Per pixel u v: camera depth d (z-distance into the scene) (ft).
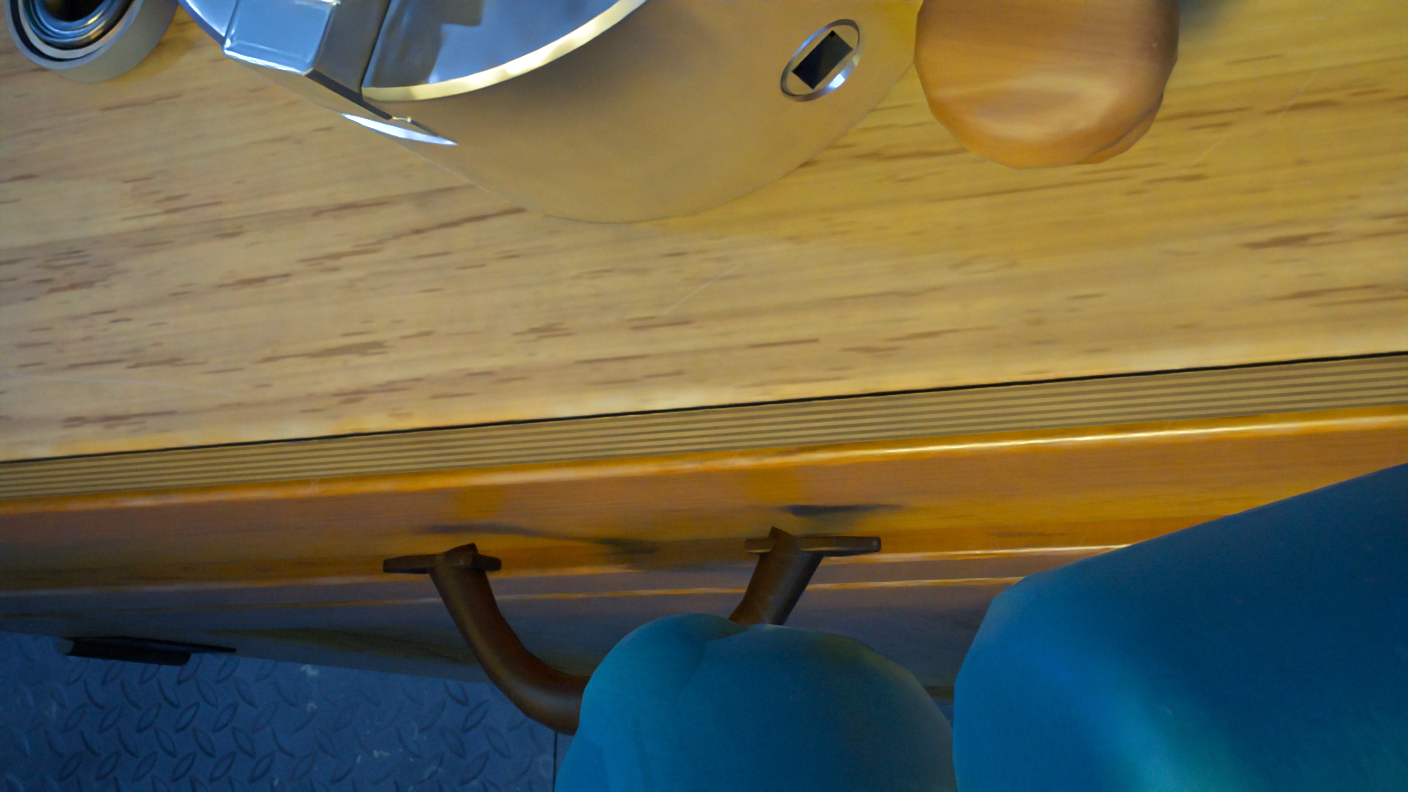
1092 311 0.798
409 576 1.573
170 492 1.167
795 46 0.782
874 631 2.252
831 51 0.816
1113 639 0.201
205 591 1.673
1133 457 0.966
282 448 0.979
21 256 1.055
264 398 0.968
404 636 2.410
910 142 0.846
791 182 0.867
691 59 0.751
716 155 0.827
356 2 0.734
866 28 0.806
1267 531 0.216
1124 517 1.327
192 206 1.011
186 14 1.037
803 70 0.820
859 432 0.917
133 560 1.649
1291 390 0.812
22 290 1.050
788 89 0.805
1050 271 0.808
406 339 0.938
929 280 0.830
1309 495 0.224
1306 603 0.202
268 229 0.987
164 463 1.029
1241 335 0.770
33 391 1.033
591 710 0.347
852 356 0.839
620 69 0.738
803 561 1.265
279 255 0.981
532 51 0.717
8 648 4.887
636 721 0.336
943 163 0.838
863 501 1.271
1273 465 0.984
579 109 0.759
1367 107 0.766
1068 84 0.730
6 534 1.314
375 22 0.746
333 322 0.959
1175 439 0.923
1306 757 0.189
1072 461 0.980
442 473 1.088
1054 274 0.807
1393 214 0.754
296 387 0.961
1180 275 0.785
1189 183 0.790
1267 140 0.780
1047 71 0.734
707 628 0.350
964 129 0.751
